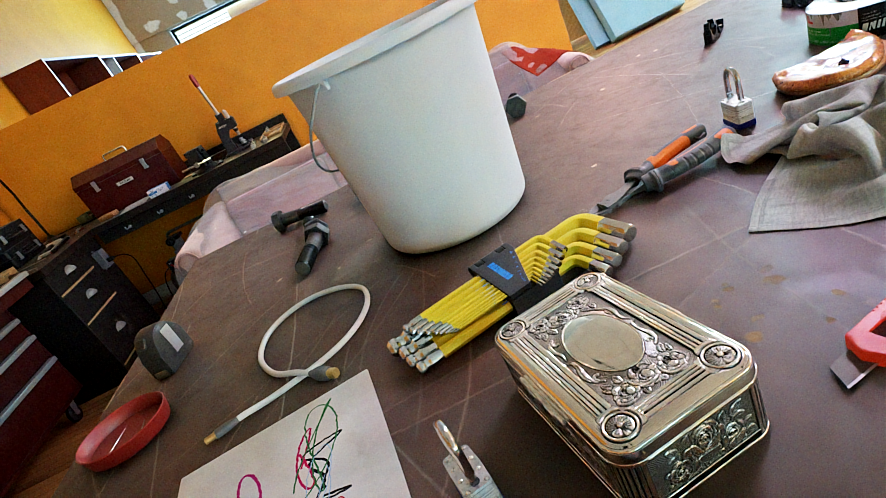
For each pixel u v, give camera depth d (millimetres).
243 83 3825
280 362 664
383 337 611
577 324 389
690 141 664
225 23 3667
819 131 500
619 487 311
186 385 721
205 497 502
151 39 7862
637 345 347
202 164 3351
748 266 457
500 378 469
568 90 1151
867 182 455
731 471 317
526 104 1200
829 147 508
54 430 3027
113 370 3139
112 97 3699
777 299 413
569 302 417
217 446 567
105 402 3058
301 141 4050
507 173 722
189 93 3781
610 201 626
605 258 524
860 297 383
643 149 742
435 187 676
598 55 5044
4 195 3794
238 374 685
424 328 526
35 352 2832
